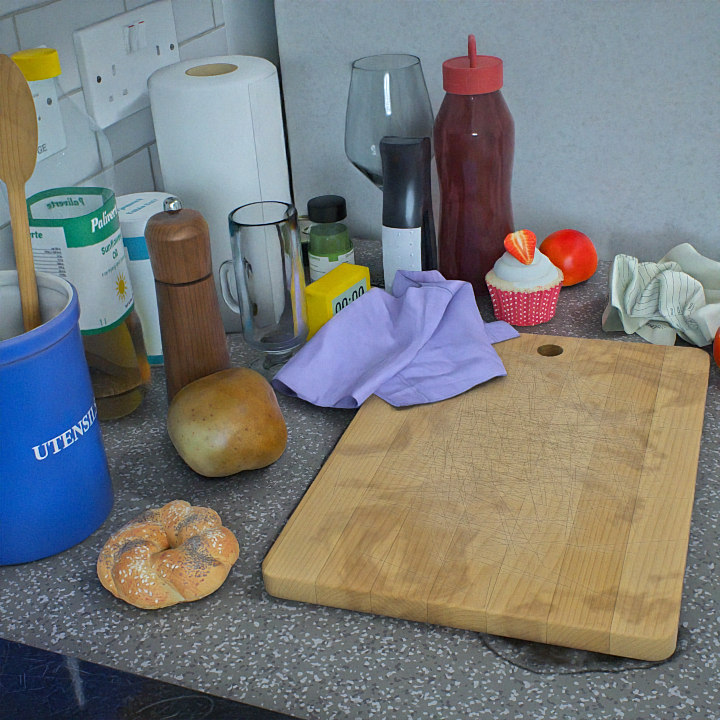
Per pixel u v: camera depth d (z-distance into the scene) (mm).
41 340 678
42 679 630
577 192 1116
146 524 718
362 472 771
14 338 667
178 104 924
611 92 1057
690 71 1021
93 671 632
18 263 742
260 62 972
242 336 1013
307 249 1131
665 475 742
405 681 617
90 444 741
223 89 915
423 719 591
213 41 1131
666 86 1035
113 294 857
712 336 907
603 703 592
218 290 998
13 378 677
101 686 621
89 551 742
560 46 1056
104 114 963
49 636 670
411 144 937
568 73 1065
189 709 601
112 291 855
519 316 986
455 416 828
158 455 843
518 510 719
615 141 1077
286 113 1203
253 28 1221
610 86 1055
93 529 756
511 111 1104
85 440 734
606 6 1023
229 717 594
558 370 879
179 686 617
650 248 1114
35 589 711
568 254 1031
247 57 993
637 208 1100
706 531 715
